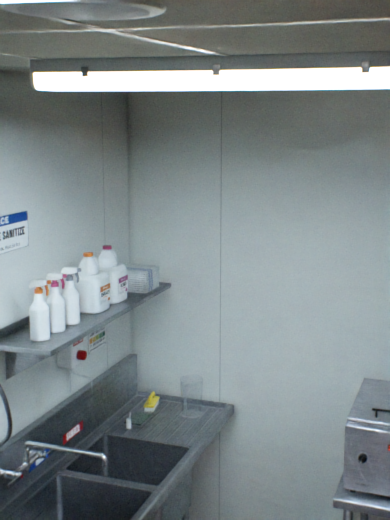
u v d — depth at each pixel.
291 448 4.316
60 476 3.571
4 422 3.338
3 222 3.222
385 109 3.824
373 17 1.288
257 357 4.291
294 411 4.271
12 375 3.310
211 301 4.328
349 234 3.993
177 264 4.360
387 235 3.927
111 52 2.093
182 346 4.440
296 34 1.574
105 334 4.201
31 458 3.393
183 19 1.311
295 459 4.319
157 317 4.463
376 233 3.944
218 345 4.360
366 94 3.842
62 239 3.702
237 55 2.170
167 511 3.562
